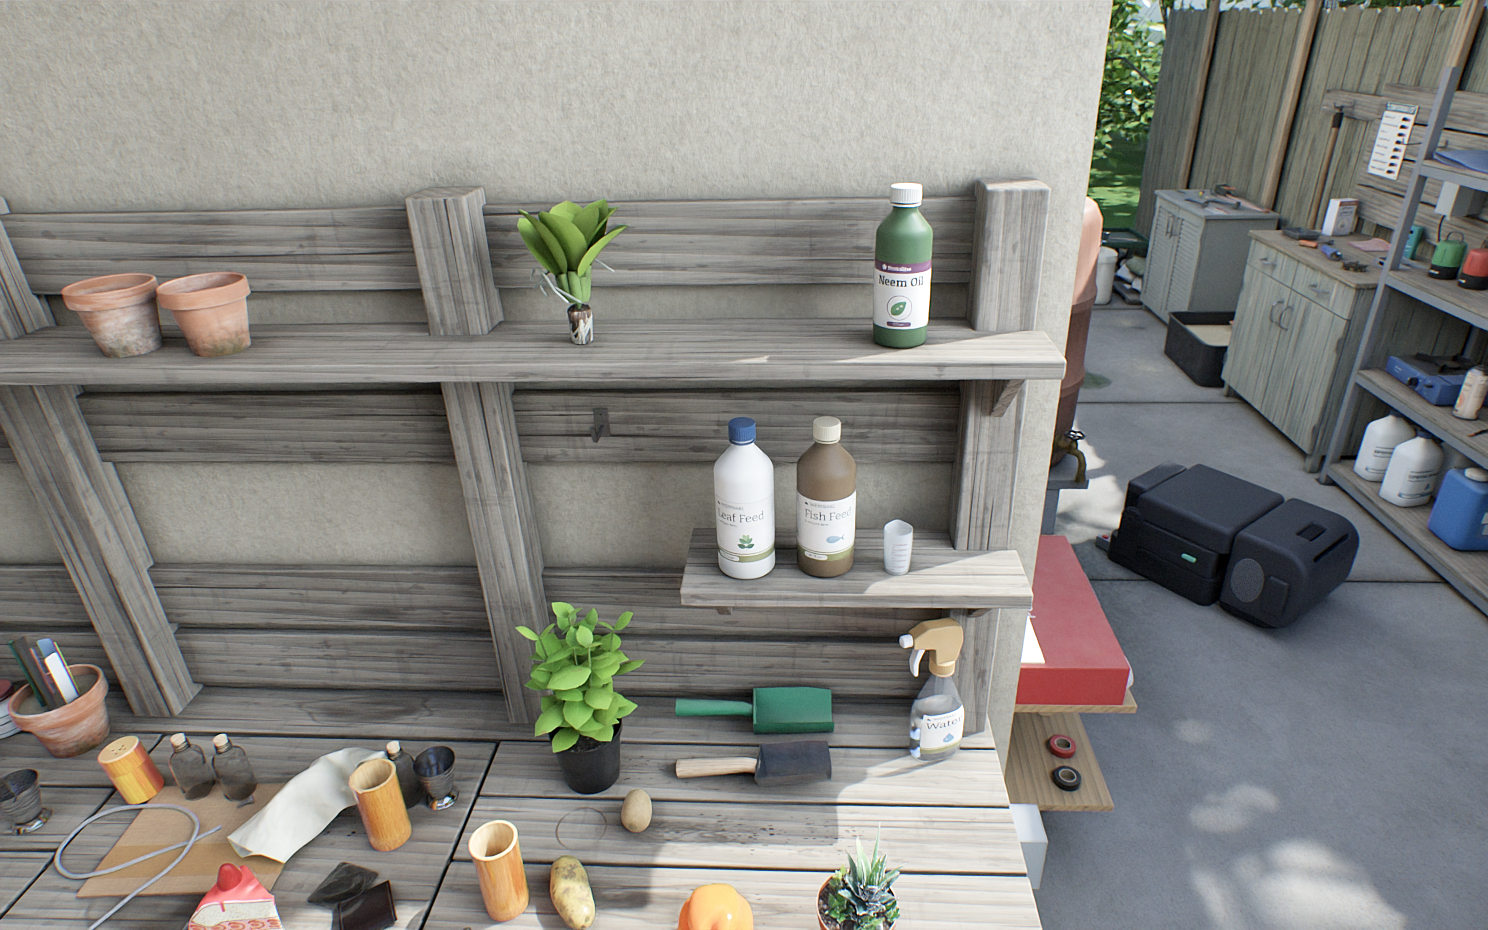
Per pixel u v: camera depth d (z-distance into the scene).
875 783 1.196
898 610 1.248
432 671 1.344
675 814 1.157
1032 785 2.029
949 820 1.137
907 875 1.066
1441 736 2.392
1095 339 5.297
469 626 1.300
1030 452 1.149
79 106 1.008
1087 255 2.621
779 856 1.095
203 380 0.968
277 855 1.083
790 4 0.924
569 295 0.950
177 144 1.022
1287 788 2.246
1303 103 4.653
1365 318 3.419
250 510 1.252
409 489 1.222
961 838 1.112
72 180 1.047
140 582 1.271
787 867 1.082
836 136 0.983
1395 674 2.615
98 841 1.141
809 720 1.302
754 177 1.008
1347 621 2.843
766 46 0.944
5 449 1.199
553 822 1.150
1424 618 2.847
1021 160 0.984
